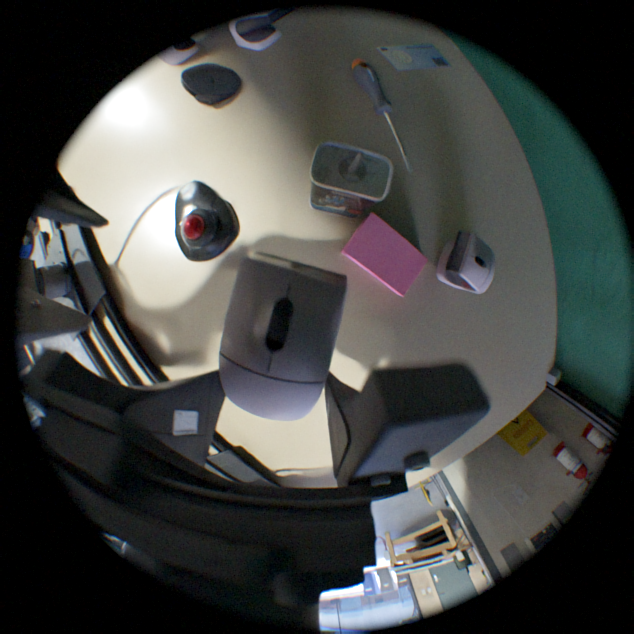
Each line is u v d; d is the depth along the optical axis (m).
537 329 0.363
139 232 0.237
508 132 0.225
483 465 1.172
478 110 0.213
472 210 0.274
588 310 0.254
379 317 0.313
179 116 0.187
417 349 0.336
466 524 0.853
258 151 0.228
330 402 0.093
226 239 0.251
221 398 0.123
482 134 0.230
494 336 0.349
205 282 0.274
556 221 0.260
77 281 0.215
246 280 0.094
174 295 0.274
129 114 0.160
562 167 0.177
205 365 0.311
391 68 0.188
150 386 0.070
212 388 0.113
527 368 0.396
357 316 0.310
